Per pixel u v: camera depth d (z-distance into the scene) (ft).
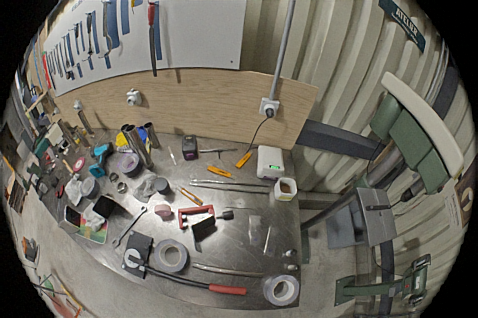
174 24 1.139
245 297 1.198
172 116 2.369
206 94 2.010
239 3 0.953
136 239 1.420
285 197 1.938
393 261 2.010
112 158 2.182
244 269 1.427
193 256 1.465
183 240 1.572
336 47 1.431
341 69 1.776
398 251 2.075
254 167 2.383
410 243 1.697
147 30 1.142
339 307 2.473
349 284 3.001
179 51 1.442
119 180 1.936
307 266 3.702
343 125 2.652
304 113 2.062
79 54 1.043
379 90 1.681
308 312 2.590
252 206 1.940
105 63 1.390
